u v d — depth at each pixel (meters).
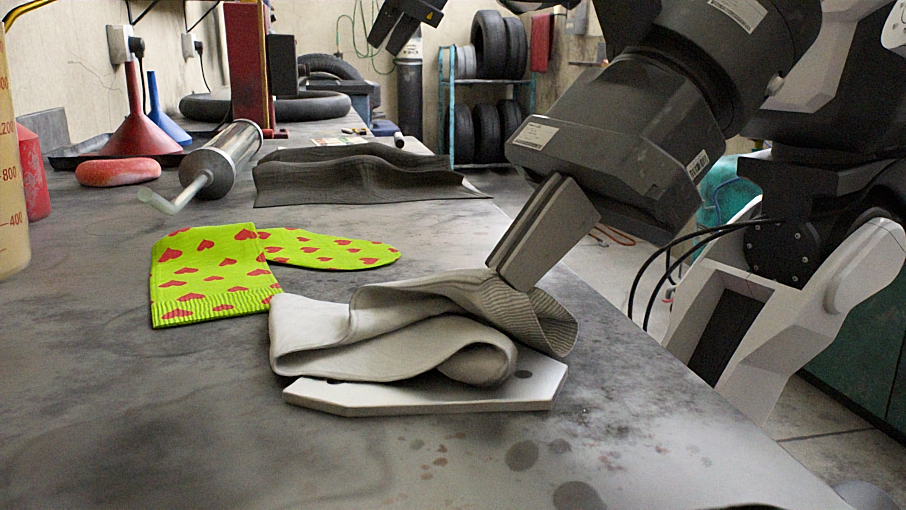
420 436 0.270
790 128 0.718
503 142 5.928
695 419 0.284
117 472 0.246
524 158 0.359
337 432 0.273
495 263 0.330
